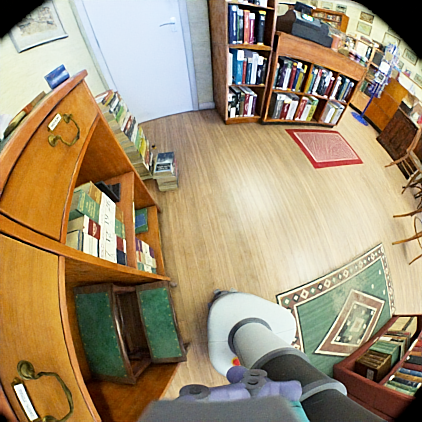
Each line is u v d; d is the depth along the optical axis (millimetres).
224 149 1247
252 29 501
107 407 208
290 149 1221
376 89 869
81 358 379
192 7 443
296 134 1293
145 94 1209
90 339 418
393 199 963
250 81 936
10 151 93
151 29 591
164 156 1000
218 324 577
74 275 368
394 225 865
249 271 894
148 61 886
